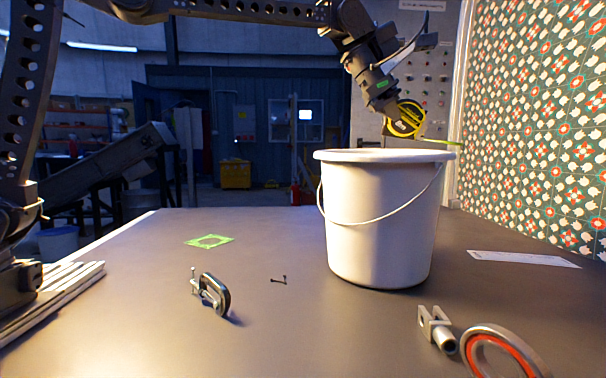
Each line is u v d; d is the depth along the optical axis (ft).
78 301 2.124
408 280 2.200
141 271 2.550
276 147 23.785
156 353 1.603
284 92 23.212
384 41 2.294
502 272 2.548
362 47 2.263
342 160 2.058
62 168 13.023
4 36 30.142
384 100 2.329
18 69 1.665
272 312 1.946
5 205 1.675
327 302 2.060
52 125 29.271
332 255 2.405
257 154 23.773
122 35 30.465
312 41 31.611
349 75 20.383
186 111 12.365
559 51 3.231
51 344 1.736
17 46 1.656
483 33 4.253
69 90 30.922
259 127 23.477
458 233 3.534
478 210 4.306
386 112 2.226
